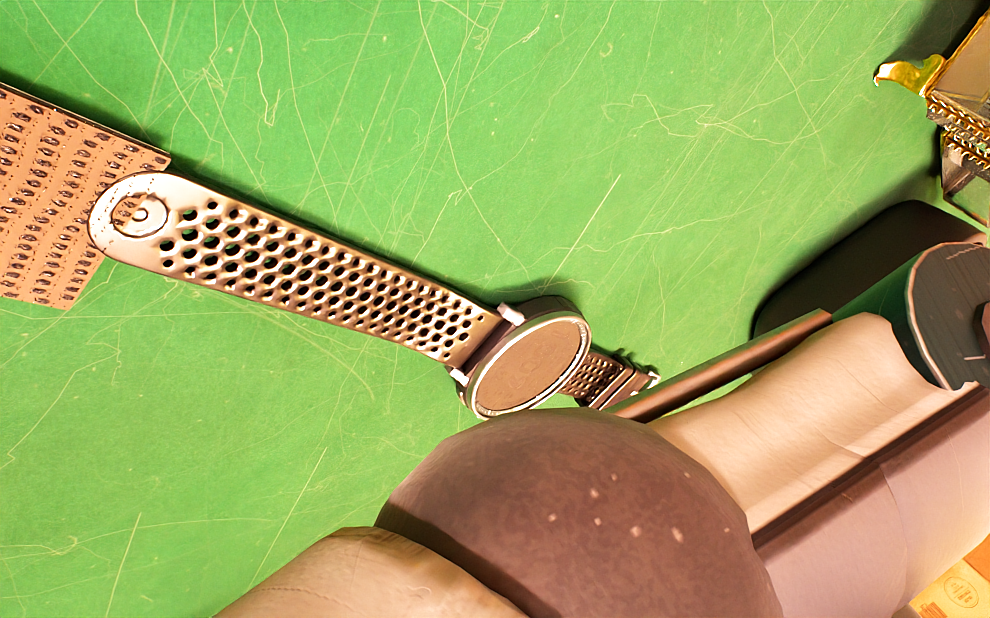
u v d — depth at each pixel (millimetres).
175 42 130
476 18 159
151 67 130
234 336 183
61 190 132
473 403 238
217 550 241
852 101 269
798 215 308
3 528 185
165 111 137
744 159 256
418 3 150
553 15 170
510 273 227
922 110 304
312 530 265
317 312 186
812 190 299
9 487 177
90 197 135
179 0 126
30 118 122
